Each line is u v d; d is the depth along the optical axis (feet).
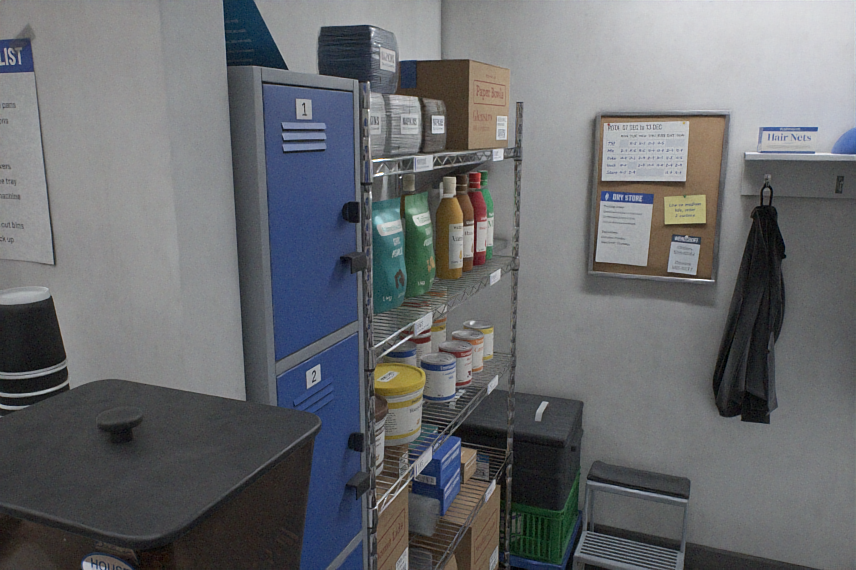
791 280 8.170
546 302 9.343
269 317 3.430
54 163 3.084
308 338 3.785
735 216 8.260
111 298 3.116
